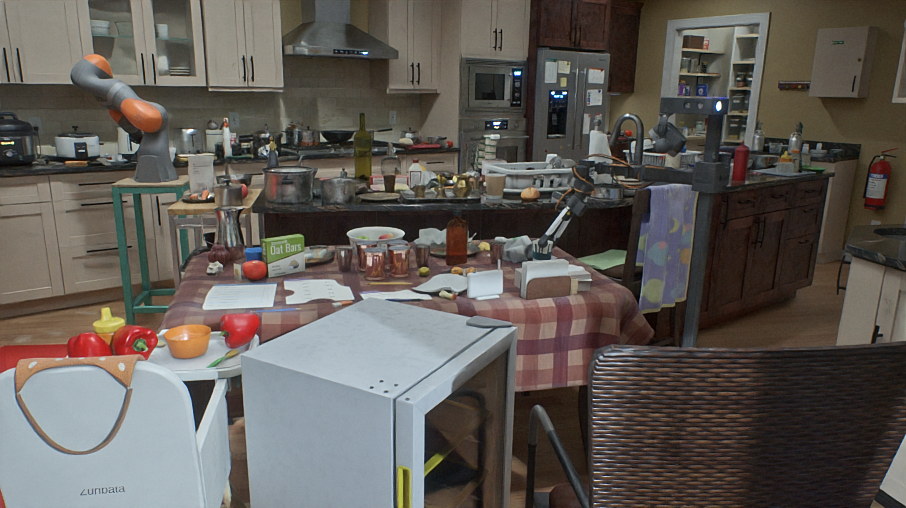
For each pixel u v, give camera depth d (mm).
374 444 1300
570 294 2210
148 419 1203
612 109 7679
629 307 2253
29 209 3941
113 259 4286
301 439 1401
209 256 2469
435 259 2665
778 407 1065
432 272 2479
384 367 1386
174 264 3032
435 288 2250
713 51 8228
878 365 1058
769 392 1051
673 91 7076
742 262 4027
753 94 6299
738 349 1030
